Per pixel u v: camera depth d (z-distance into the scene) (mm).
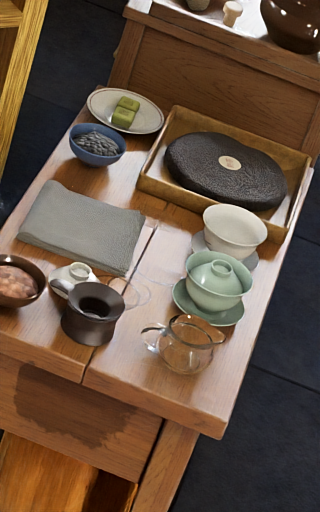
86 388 1766
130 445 1798
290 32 2225
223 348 1798
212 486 2507
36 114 3306
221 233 1959
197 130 2191
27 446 1951
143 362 1733
